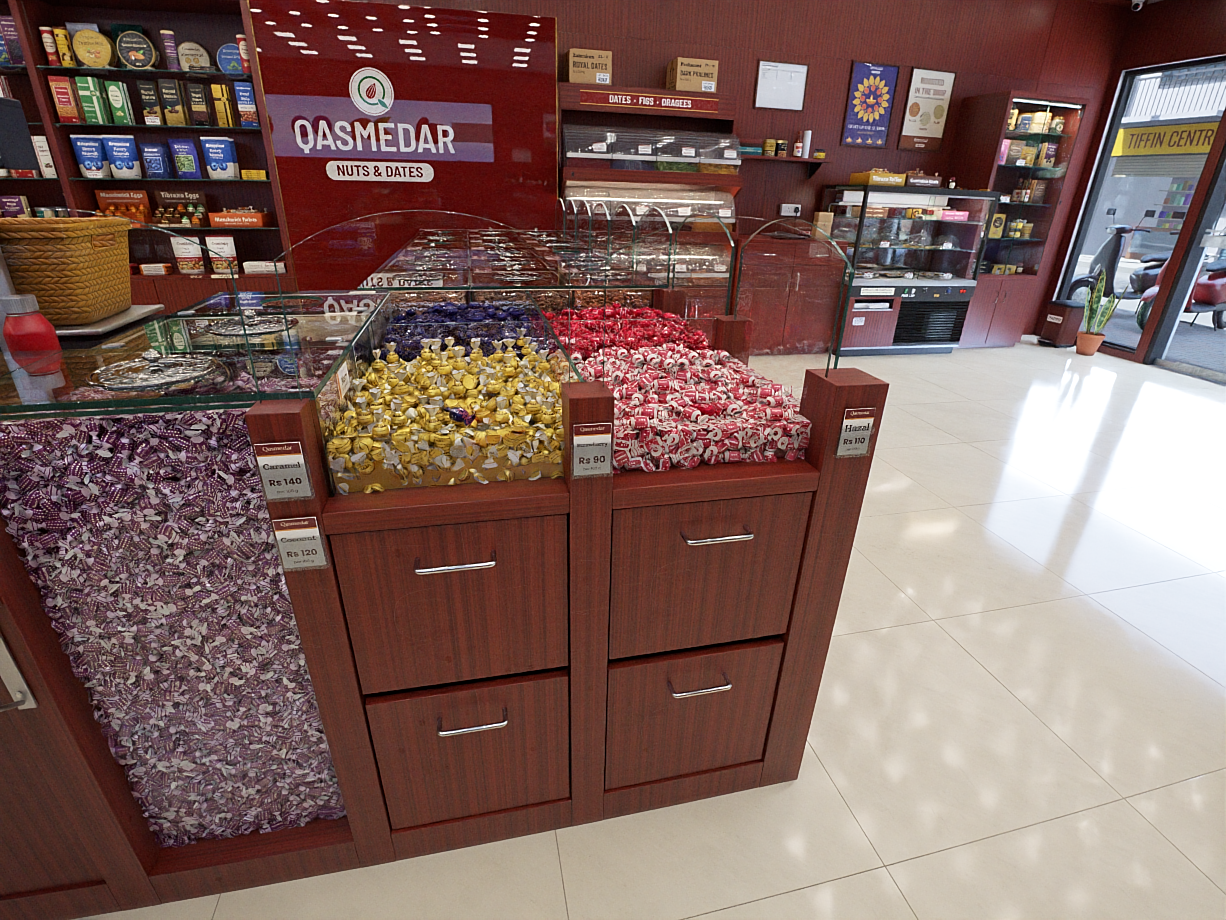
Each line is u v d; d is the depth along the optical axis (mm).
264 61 3398
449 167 3850
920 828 1201
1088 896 1079
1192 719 1469
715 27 4185
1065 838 1183
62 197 3710
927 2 4431
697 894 1077
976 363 4786
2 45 3277
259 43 3358
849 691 1541
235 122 3564
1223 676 1609
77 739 855
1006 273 5037
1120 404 3897
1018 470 2863
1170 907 1059
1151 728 1442
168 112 3416
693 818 1213
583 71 3893
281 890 1058
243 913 1020
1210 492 2694
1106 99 5072
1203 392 4235
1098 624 1809
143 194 3688
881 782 1298
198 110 3446
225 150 3573
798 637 1110
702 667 1092
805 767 1330
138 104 3610
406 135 3720
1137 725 1450
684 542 963
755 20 4223
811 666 1153
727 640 1078
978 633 1761
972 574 2044
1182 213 6177
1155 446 3211
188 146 3514
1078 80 4958
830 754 1363
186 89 3637
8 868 927
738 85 4379
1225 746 1392
